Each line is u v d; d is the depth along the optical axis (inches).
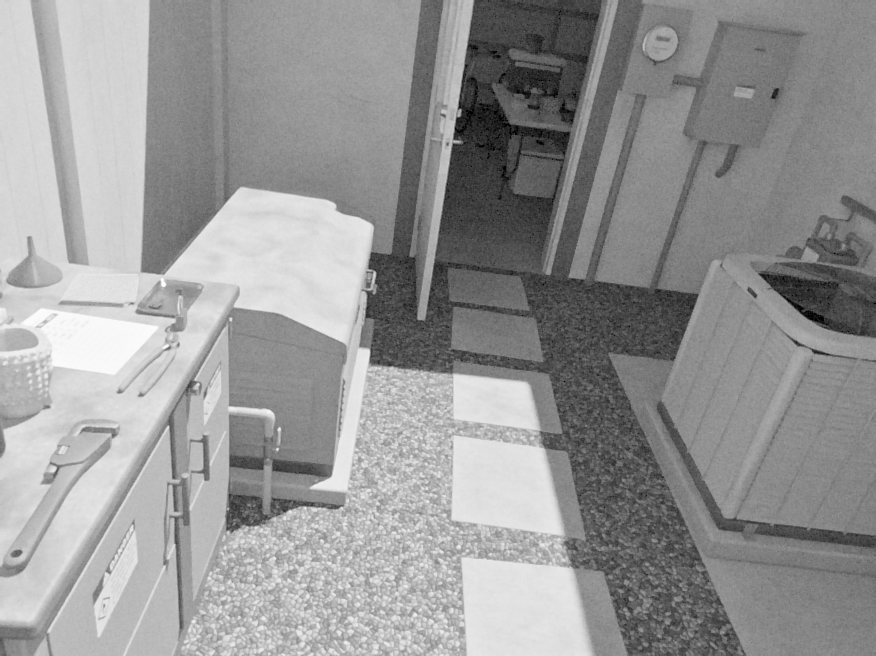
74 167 90.89
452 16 143.96
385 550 89.14
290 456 93.61
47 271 67.42
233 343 84.82
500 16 363.28
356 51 154.06
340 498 94.23
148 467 53.90
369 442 108.25
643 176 168.09
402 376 126.73
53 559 39.61
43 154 86.23
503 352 139.94
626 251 177.76
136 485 51.69
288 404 88.90
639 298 175.50
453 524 94.99
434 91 158.23
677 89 158.21
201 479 71.88
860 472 91.85
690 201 171.24
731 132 156.51
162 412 52.78
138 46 110.91
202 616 77.11
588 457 112.95
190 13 133.37
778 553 95.96
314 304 88.45
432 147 156.28
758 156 165.84
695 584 91.81
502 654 77.99
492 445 111.83
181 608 69.47
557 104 229.60
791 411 87.13
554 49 371.18
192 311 66.89
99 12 96.68
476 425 116.37
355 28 151.77
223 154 160.60
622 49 153.26
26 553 38.68
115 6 101.36
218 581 81.44
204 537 76.01
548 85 245.90
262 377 86.99
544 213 228.48
